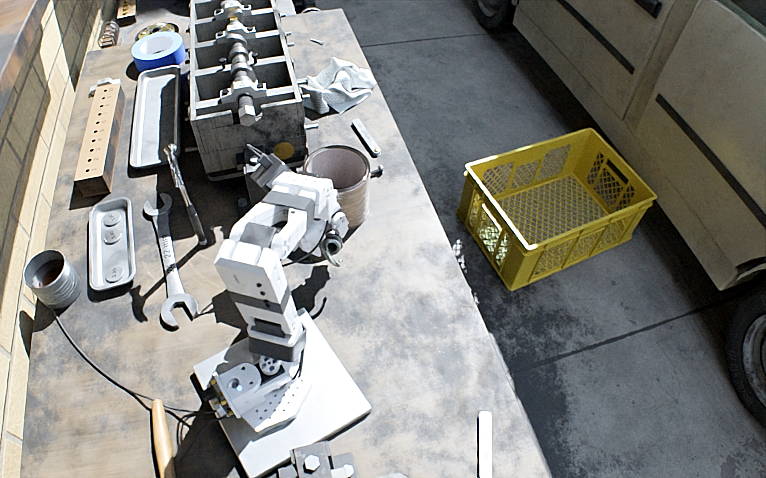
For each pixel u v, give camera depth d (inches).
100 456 22.09
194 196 32.57
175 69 40.80
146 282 28.39
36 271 26.86
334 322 27.25
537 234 75.54
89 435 22.68
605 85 74.87
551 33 85.96
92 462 21.87
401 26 111.94
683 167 62.29
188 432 23.19
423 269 29.51
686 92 58.47
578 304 68.20
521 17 95.20
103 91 36.95
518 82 99.79
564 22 80.95
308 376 24.08
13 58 14.49
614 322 66.46
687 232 64.44
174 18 52.42
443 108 93.54
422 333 26.97
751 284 70.55
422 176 82.45
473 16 116.25
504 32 112.14
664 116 63.53
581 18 75.64
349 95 37.65
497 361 26.02
